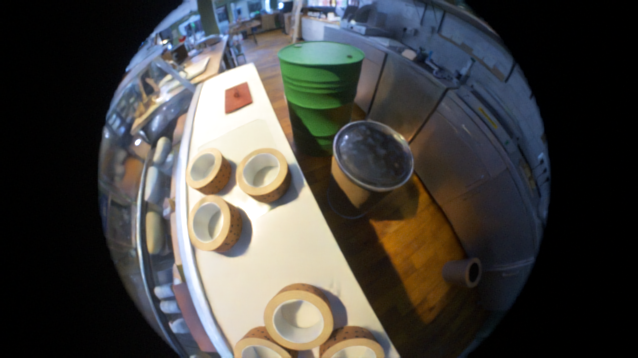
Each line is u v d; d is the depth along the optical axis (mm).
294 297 182
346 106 979
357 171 624
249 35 4586
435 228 1138
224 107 429
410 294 890
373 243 1090
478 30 348
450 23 538
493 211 602
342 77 738
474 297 770
